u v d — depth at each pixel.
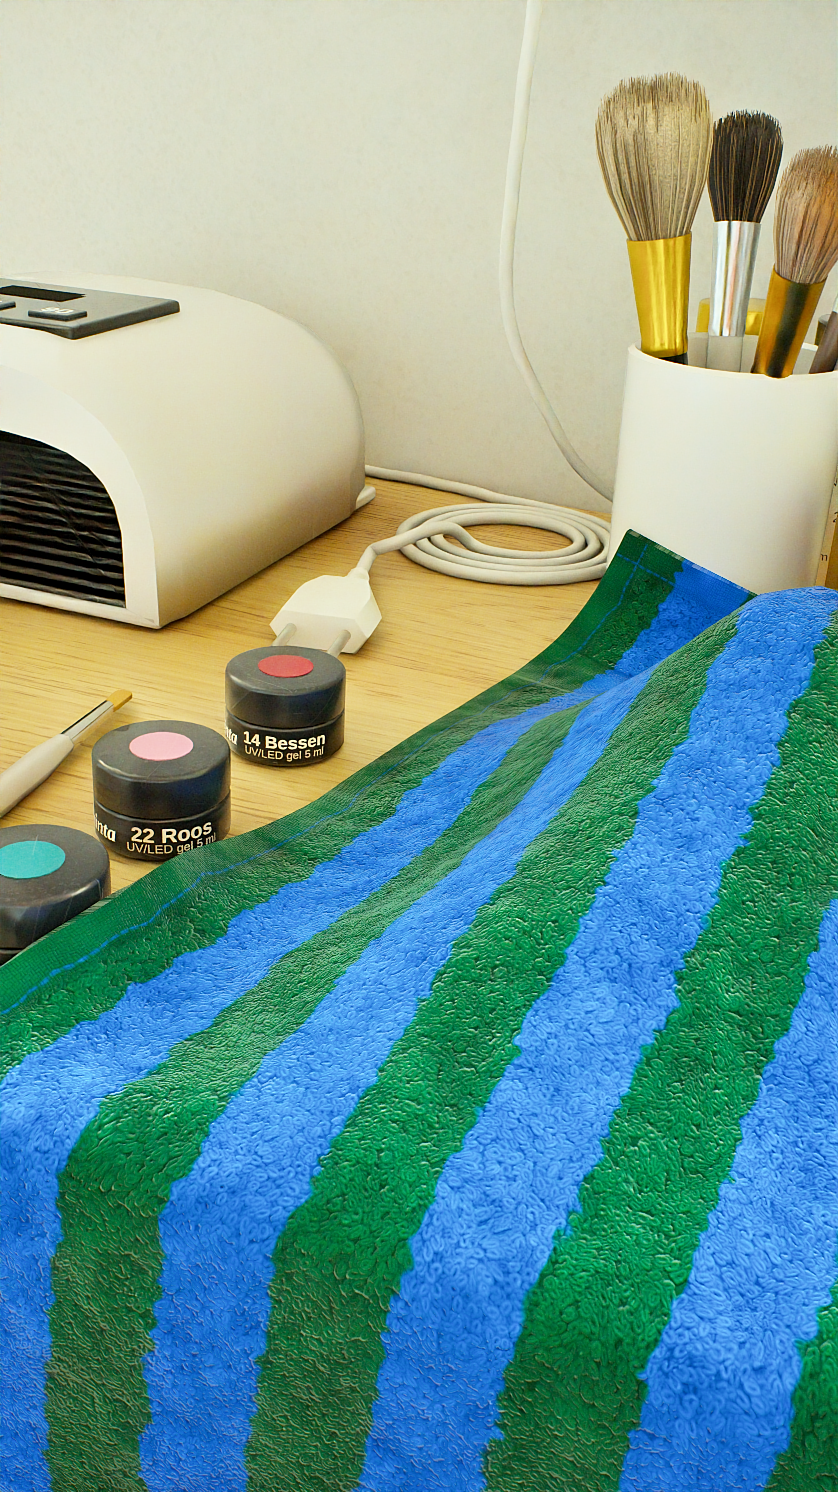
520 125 0.516
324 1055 0.285
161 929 0.326
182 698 0.464
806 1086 0.274
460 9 0.626
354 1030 0.289
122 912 0.319
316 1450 0.274
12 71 0.716
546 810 0.342
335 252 0.688
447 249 0.667
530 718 0.430
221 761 0.372
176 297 0.596
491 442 0.694
